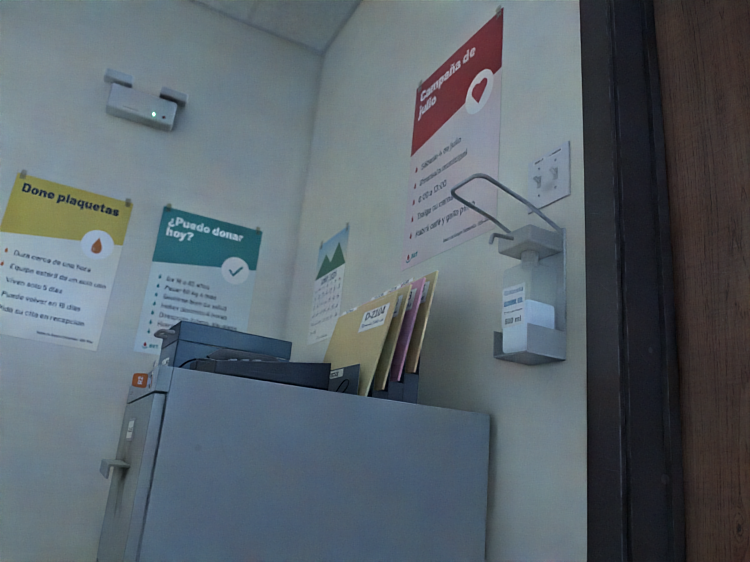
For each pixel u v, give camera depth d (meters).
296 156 2.712
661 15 1.123
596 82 1.078
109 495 1.179
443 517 1.038
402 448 1.031
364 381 1.144
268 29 2.767
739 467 0.813
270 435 0.928
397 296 1.196
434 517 1.030
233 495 0.881
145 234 2.317
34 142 2.195
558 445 0.988
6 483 1.922
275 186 2.629
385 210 1.833
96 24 2.405
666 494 0.873
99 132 2.318
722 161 0.941
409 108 1.837
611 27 1.089
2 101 2.172
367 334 1.239
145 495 0.829
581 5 1.163
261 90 2.702
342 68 2.571
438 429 1.073
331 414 0.983
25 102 2.210
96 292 2.184
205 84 2.578
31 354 2.041
